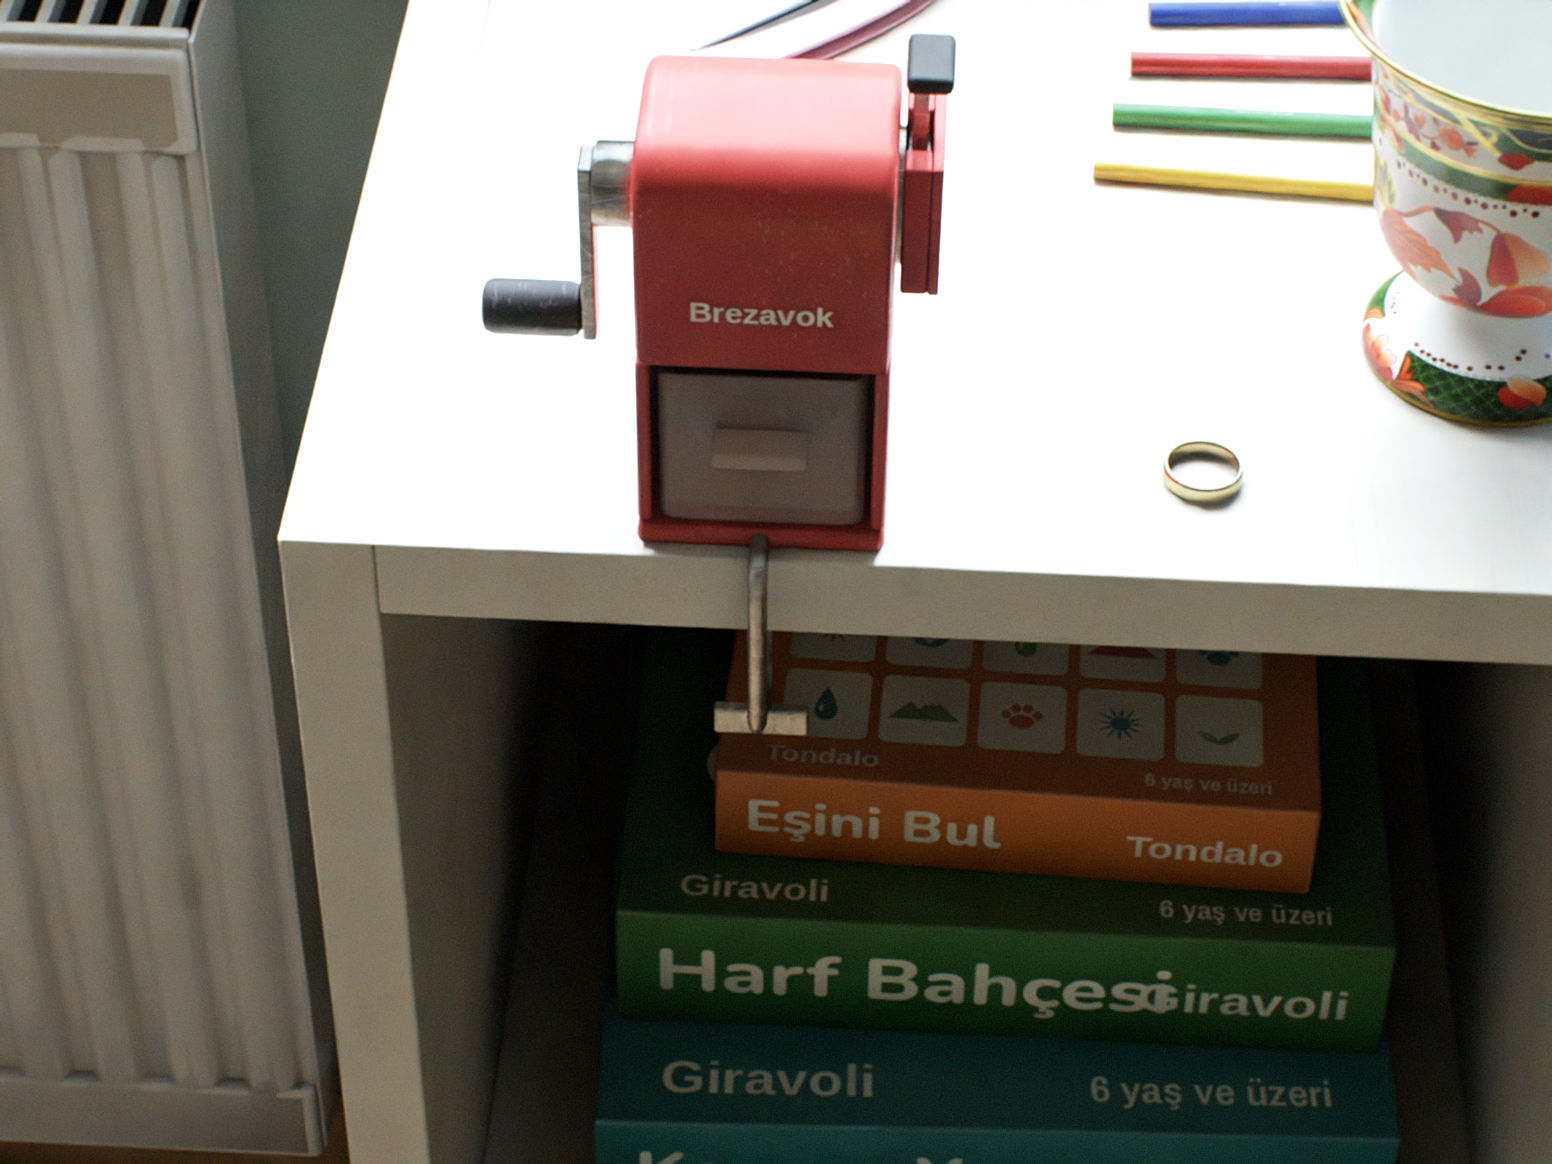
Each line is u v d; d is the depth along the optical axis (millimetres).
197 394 1266
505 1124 1227
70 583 1338
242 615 1345
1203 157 1032
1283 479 923
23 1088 1536
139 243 1221
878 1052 1188
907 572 898
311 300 1359
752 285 846
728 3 1092
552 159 1029
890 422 933
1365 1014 1174
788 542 898
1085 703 1179
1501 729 1191
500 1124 1227
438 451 929
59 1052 1521
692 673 1247
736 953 1171
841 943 1165
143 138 1189
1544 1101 1085
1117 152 1034
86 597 1343
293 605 918
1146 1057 1187
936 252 857
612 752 1365
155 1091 1532
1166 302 980
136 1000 1500
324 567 908
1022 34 1080
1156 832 1154
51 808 1416
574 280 985
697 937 1167
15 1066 1535
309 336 1371
